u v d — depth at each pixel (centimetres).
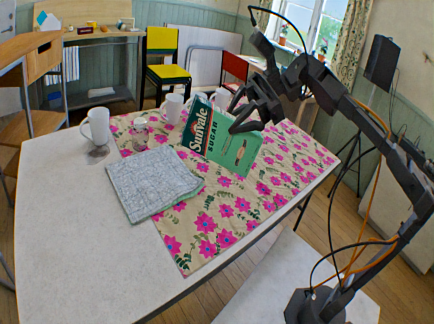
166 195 62.7
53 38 103.2
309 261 69.6
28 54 80.4
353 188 245.9
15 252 35.8
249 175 82.1
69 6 175.3
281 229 174.0
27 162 57.5
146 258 48.3
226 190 72.9
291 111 293.6
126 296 40.3
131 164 69.9
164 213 59.6
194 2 284.7
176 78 221.4
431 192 24.7
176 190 64.3
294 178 87.7
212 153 47.6
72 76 173.9
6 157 147.5
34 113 127.1
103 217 53.0
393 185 170.9
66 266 39.9
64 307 33.5
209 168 79.6
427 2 121.4
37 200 49.0
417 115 165.9
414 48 152.5
